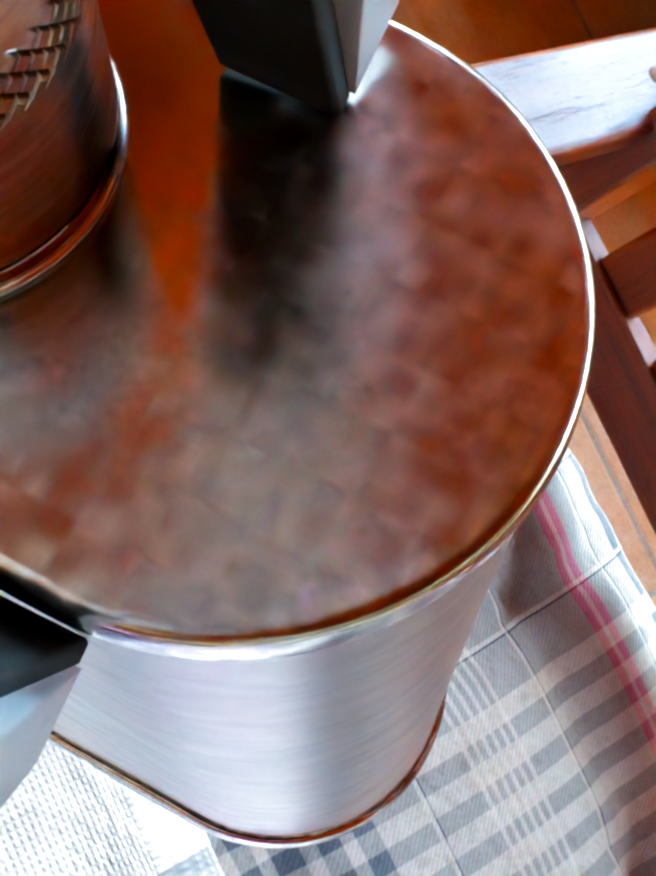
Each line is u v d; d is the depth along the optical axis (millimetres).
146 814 393
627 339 903
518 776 838
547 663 895
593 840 860
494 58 1772
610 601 929
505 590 906
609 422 924
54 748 386
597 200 885
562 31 1857
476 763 826
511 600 911
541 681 879
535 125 794
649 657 930
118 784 391
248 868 742
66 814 382
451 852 799
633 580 956
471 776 821
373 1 83
